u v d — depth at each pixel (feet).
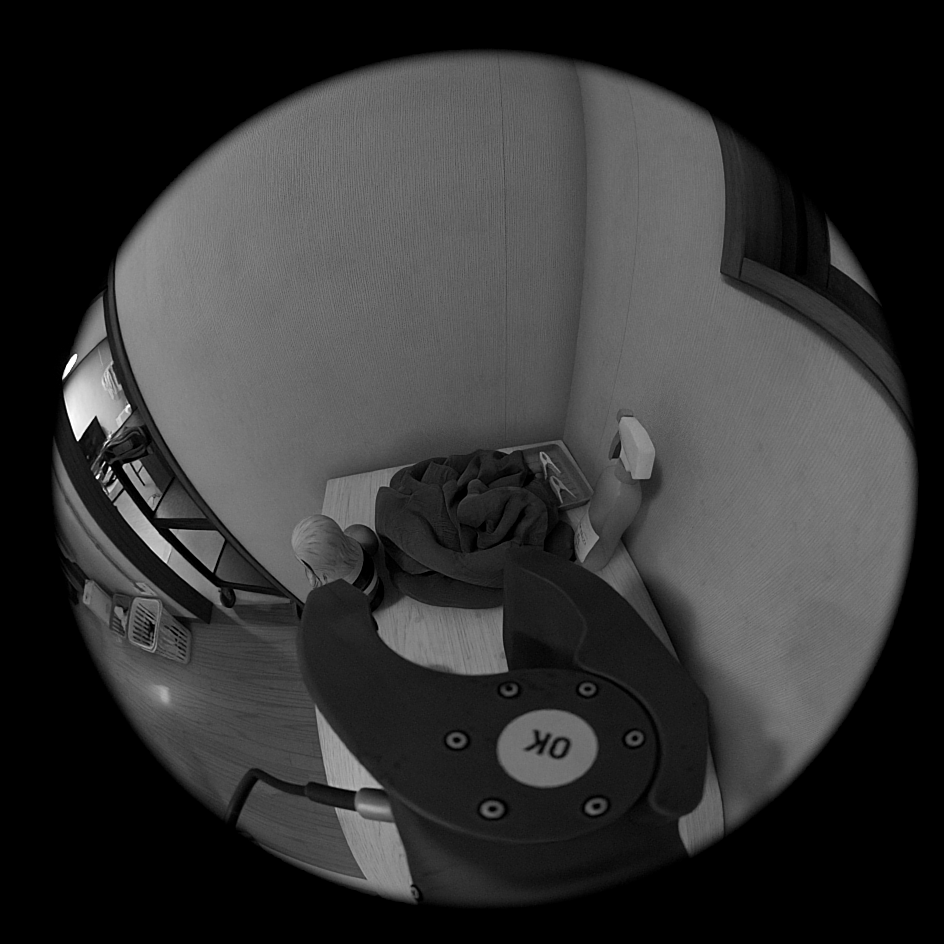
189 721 1.755
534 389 1.789
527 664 0.374
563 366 1.710
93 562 1.471
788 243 0.318
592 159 0.755
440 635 1.182
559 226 1.094
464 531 1.237
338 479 1.858
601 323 1.310
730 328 0.610
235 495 1.762
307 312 1.146
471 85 0.383
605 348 1.345
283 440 1.601
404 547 1.177
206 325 0.943
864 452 0.242
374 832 0.470
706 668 0.841
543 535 1.298
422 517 1.262
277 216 0.729
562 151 0.758
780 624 0.514
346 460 1.836
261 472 1.705
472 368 1.608
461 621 1.229
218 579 3.284
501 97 0.470
